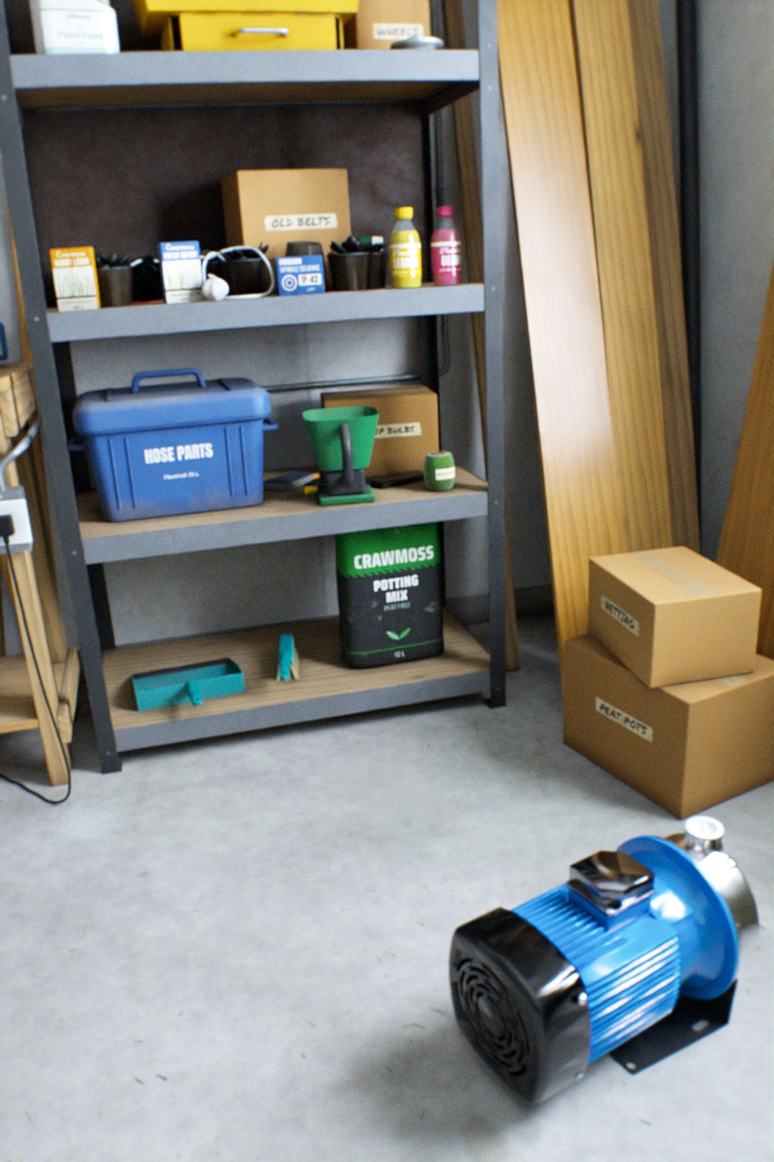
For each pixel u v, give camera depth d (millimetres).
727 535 2053
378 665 2199
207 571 2453
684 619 1657
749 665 1719
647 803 1773
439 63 1717
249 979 1383
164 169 2073
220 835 1748
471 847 1672
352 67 1681
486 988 1221
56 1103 1178
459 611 2669
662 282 2246
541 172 2046
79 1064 1239
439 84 1982
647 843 1290
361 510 1954
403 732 2099
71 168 2023
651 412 2204
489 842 1684
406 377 2393
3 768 2029
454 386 2470
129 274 1798
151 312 1726
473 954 1138
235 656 2312
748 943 1232
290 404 2373
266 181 1952
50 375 1712
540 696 2234
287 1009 1321
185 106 2035
